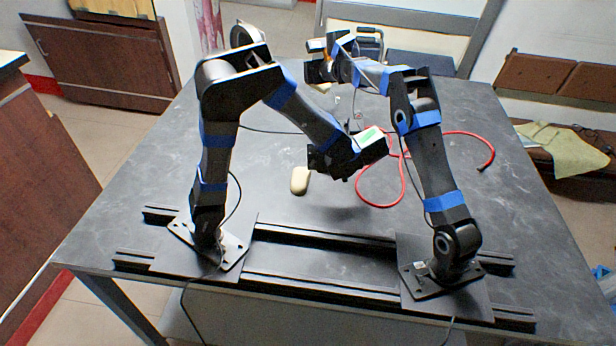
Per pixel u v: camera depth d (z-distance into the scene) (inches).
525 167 40.02
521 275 29.33
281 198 33.62
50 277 56.15
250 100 17.87
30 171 49.20
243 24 40.84
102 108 99.21
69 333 54.87
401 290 25.95
